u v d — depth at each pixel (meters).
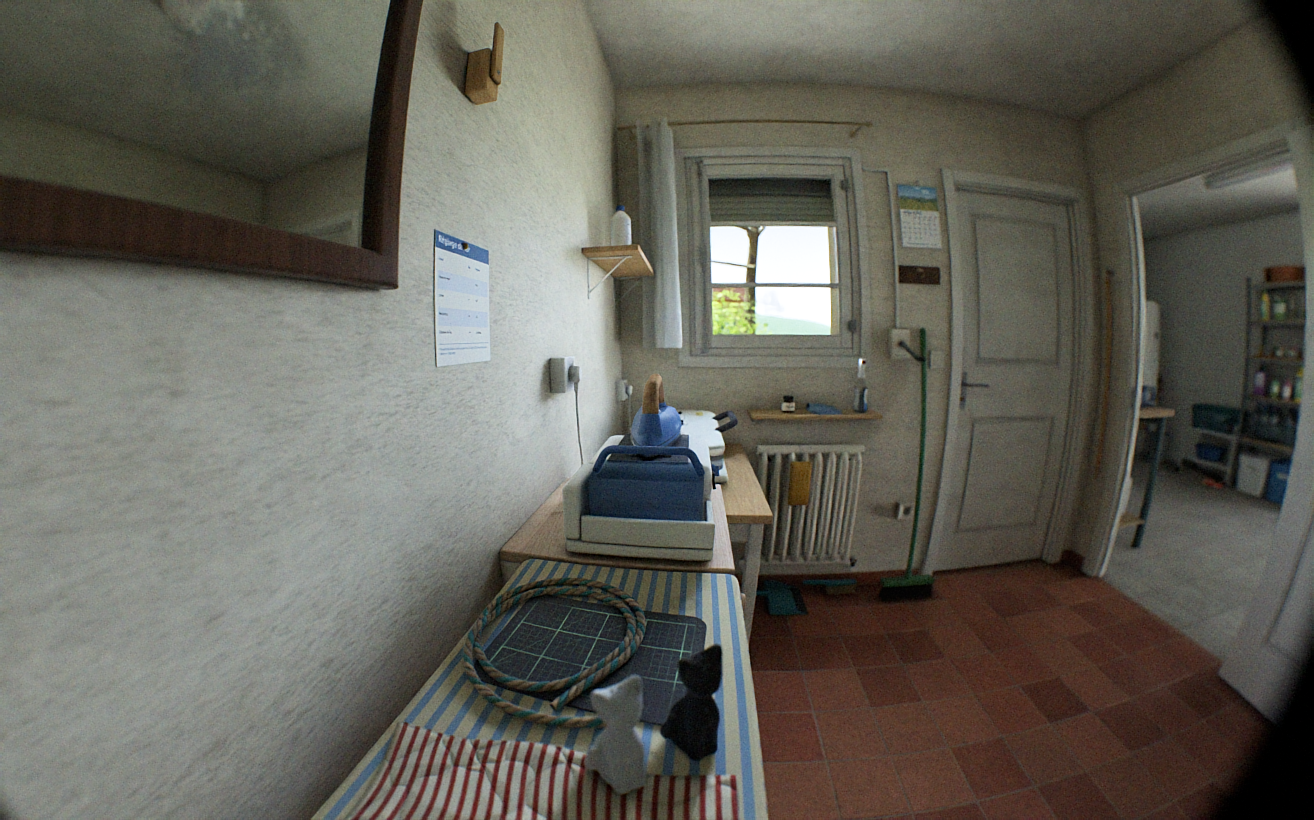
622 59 1.522
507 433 0.715
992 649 1.088
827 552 1.706
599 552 0.630
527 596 0.513
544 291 0.896
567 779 0.248
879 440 1.678
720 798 0.223
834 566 1.765
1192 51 0.507
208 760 0.157
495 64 0.514
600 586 0.542
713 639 0.427
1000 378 1.568
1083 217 1.310
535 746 0.281
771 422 1.777
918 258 1.567
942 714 0.889
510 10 0.634
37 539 0.100
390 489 0.412
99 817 0.072
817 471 1.626
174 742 0.140
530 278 0.815
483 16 0.543
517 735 0.294
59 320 0.120
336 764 0.266
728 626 0.448
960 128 1.440
